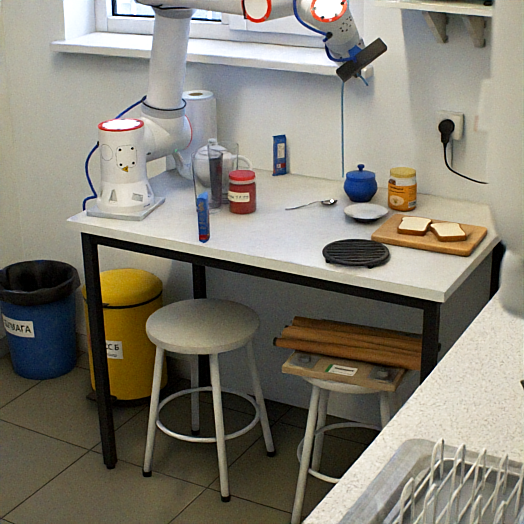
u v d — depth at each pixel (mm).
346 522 1271
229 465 2941
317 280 2368
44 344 3359
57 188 3418
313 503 2761
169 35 2565
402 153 2777
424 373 2308
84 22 3259
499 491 1323
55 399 3297
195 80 3014
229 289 3213
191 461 2962
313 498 2782
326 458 2965
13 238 3536
